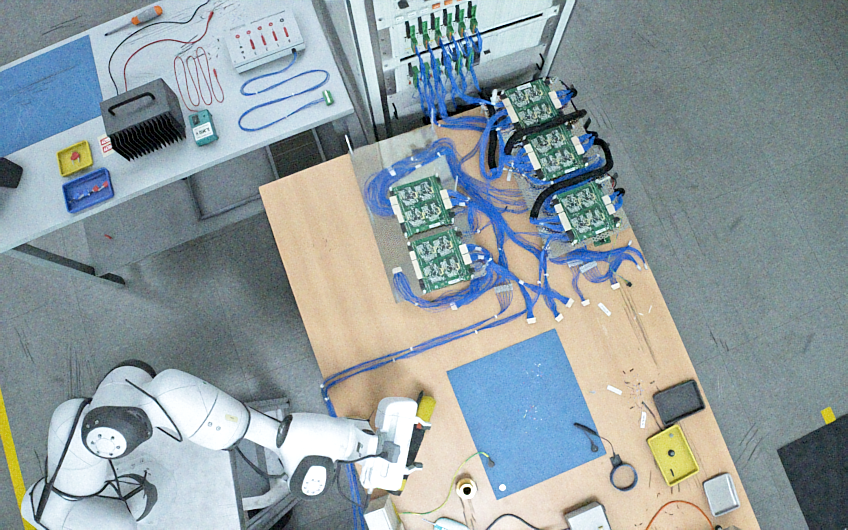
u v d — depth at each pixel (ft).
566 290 4.783
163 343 7.325
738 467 6.936
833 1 8.350
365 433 3.626
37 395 7.185
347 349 4.698
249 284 7.478
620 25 8.236
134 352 7.301
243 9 5.371
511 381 4.629
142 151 4.957
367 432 3.659
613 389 4.608
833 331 7.277
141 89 4.793
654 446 4.504
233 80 5.210
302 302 4.780
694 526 4.375
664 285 7.431
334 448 3.642
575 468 4.487
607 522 4.234
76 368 7.259
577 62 8.106
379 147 4.926
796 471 6.900
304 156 6.949
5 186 4.948
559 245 4.743
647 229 7.588
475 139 5.063
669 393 4.589
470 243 4.748
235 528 4.588
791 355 7.220
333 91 5.172
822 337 7.263
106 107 4.763
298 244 4.881
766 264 7.477
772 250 7.516
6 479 6.955
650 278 4.798
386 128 5.657
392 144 4.931
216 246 7.587
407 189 4.800
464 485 4.310
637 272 4.809
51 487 2.978
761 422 7.047
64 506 3.429
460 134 5.074
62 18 8.380
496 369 4.650
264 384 7.212
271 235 7.611
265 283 7.479
